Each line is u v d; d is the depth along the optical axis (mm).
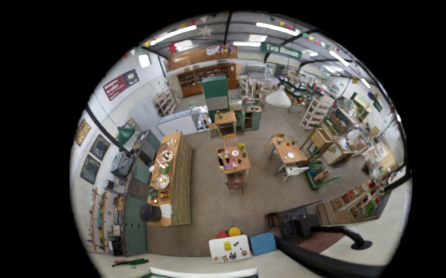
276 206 2502
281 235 2183
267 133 3673
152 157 2972
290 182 2793
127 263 725
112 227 1074
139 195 2147
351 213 1355
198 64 3728
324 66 3775
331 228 1096
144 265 1005
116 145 1612
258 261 1393
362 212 1062
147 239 1971
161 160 2029
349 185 2734
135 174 2091
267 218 2138
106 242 768
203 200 2559
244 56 4867
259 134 3635
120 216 1368
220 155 2179
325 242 1187
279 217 2160
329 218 1976
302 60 4479
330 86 6187
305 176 2882
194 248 2023
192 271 1176
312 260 767
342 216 1565
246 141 3459
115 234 1051
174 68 3451
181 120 3047
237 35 2105
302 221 1696
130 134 880
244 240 1737
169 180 1807
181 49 2415
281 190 2690
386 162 2487
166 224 1441
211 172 2919
